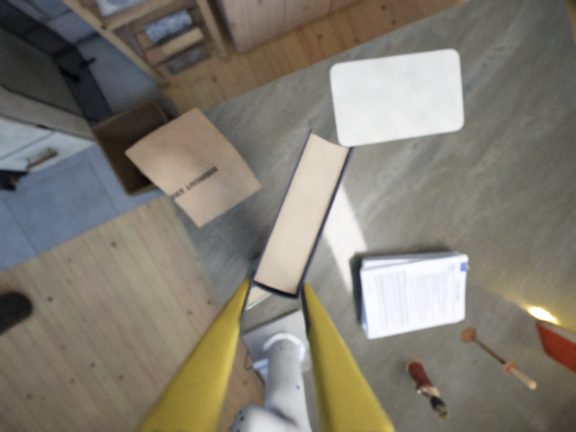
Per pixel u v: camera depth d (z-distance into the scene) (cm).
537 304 70.7
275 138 59.5
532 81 62.0
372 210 63.5
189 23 121.0
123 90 131.9
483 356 71.8
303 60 136.7
